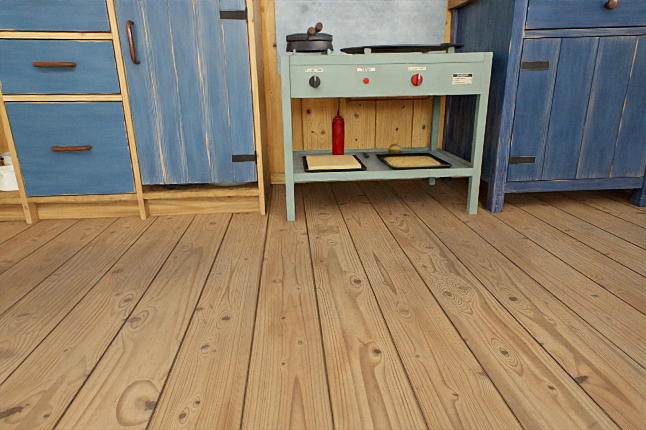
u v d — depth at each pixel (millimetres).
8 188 1703
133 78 1520
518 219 1612
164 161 1612
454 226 1547
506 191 1676
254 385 764
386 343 877
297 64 1464
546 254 1298
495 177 1651
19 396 754
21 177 1591
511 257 1280
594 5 1500
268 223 1607
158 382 777
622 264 1227
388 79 1499
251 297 1067
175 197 1657
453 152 2088
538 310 994
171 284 1142
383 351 852
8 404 736
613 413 697
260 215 1702
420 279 1149
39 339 914
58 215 1690
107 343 894
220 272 1208
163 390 757
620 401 722
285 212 1735
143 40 1488
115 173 1611
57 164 1586
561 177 1675
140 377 791
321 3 1954
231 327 941
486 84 1535
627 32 1537
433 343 875
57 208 1682
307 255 1313
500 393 739
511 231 1490
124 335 920
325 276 1173
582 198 1867
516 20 1490
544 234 1459
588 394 737
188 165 1623
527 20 1496
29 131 1545
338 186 2135
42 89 1509
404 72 1497
